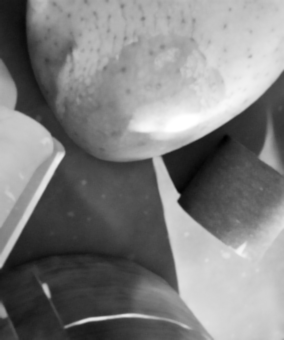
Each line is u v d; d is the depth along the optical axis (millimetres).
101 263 302
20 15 273
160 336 265
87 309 271
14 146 107
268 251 354
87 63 234
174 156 317
